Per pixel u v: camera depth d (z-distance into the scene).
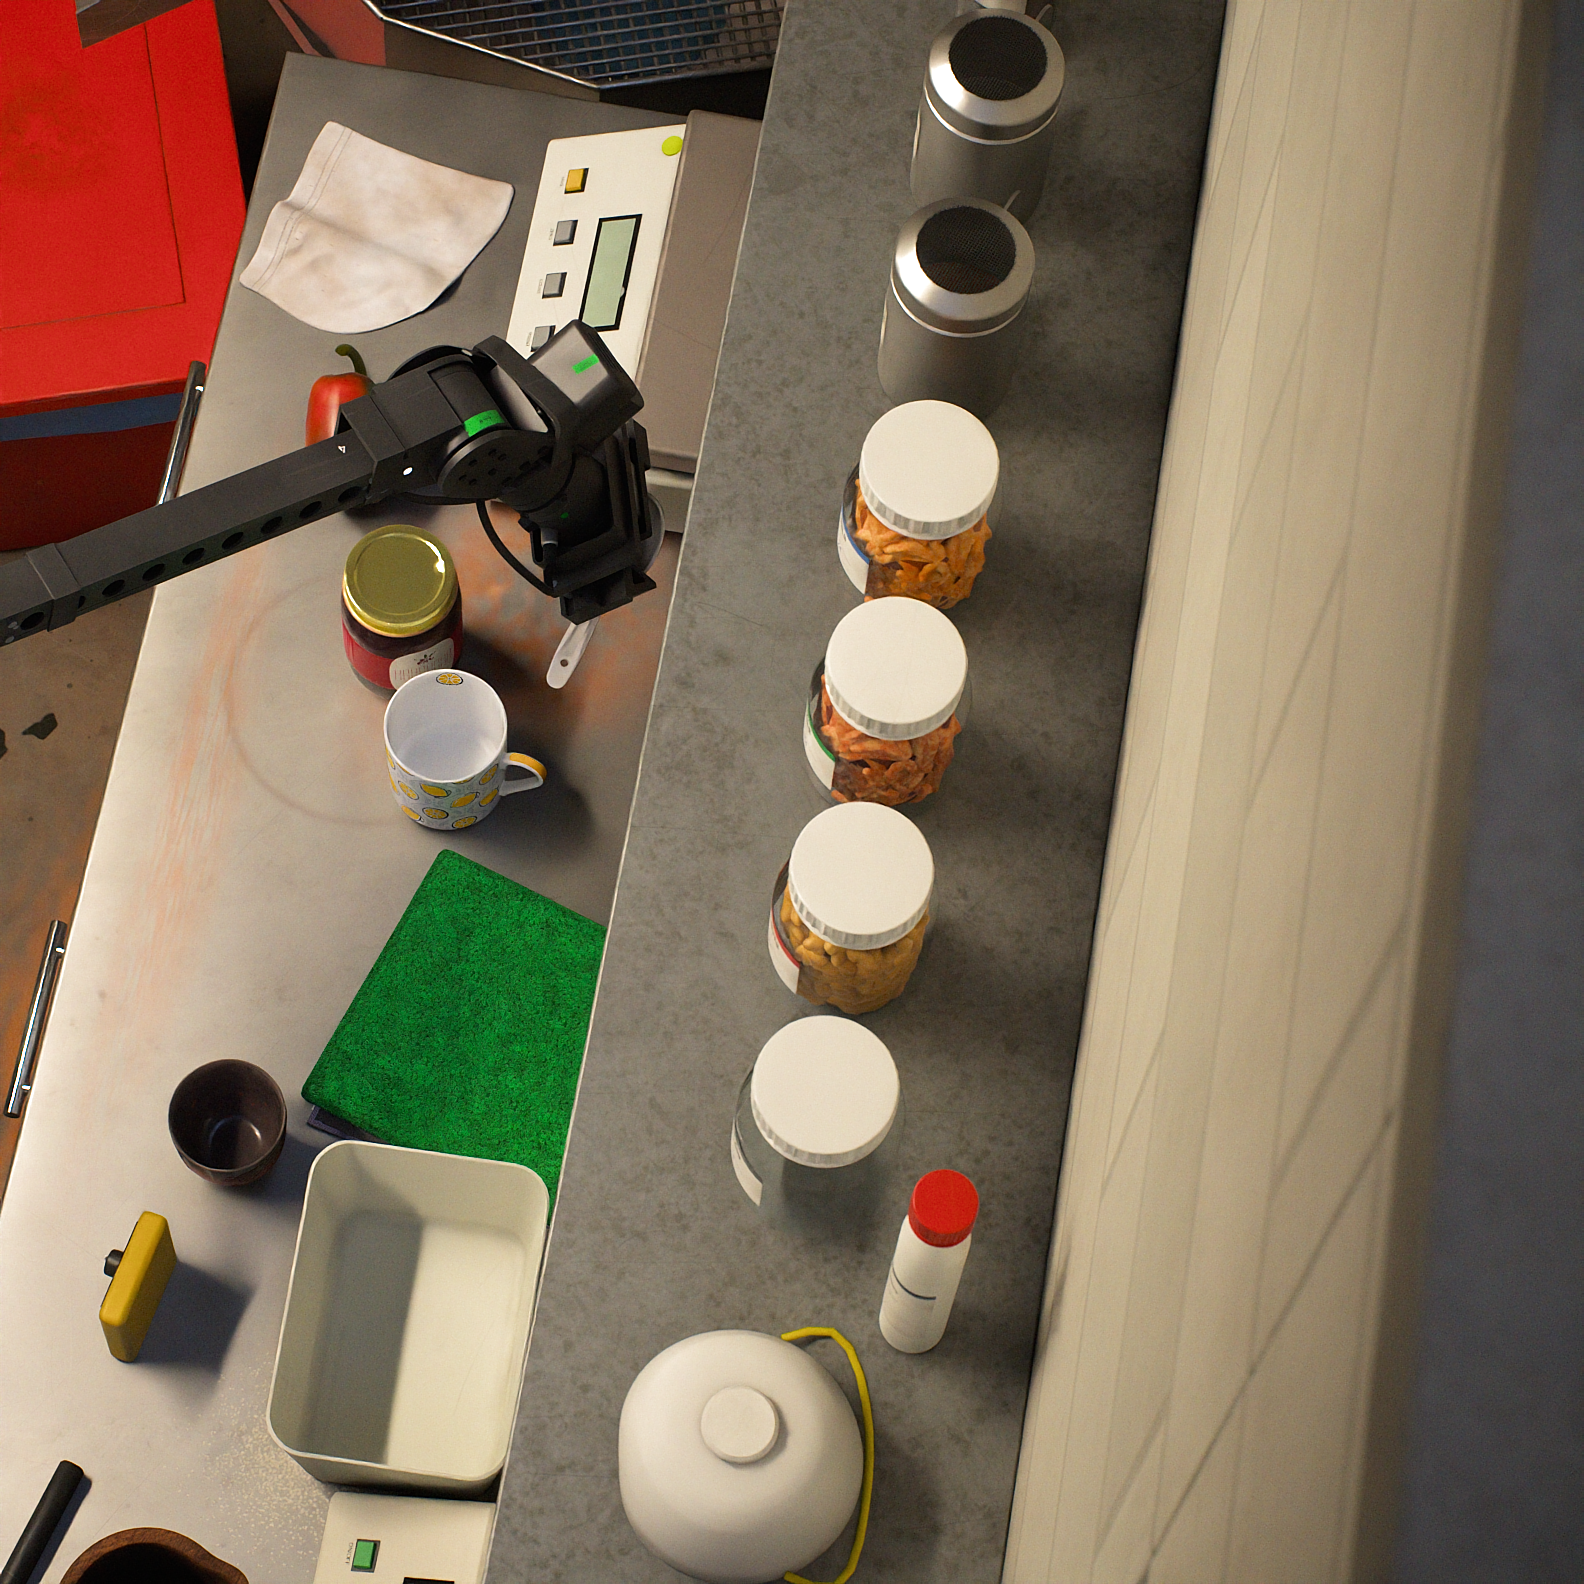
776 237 2.300
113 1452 2.675
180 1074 2.778
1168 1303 1.403
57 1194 2.743
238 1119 2.754
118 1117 2.765
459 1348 2.702
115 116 3.696
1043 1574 1.751
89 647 3.874
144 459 3.777
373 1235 2.731
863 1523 2.013
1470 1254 0.789
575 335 2.639
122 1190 2.745
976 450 2.123
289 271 3.022
